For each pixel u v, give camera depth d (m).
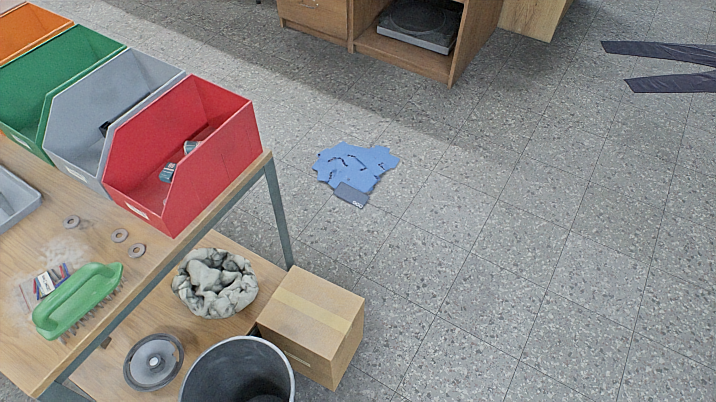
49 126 0.939
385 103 2.252
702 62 2.448
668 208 1.867
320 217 1.837
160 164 1.005
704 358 1.498
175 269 1.526
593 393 1.432
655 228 1.808
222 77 2.372
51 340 0.745
